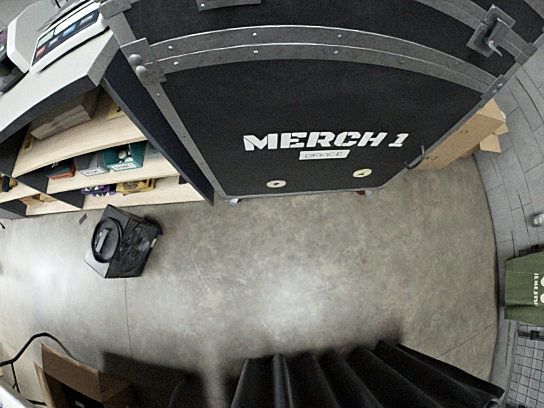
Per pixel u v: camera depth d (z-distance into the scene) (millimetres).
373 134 510
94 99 507
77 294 951
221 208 1104
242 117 430
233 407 483
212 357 884
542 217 552
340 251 1032
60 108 450
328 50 273
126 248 862
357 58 284
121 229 762
